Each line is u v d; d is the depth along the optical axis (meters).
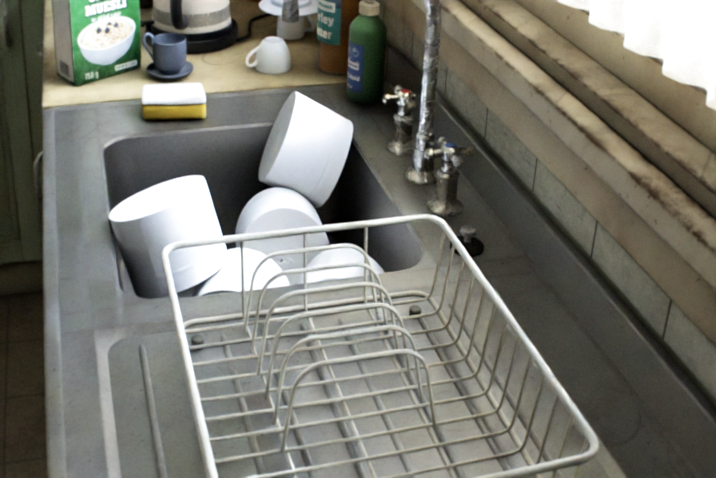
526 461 0.859
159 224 1.148
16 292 2.722
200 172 1.487
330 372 0.962
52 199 1.250
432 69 1.280
